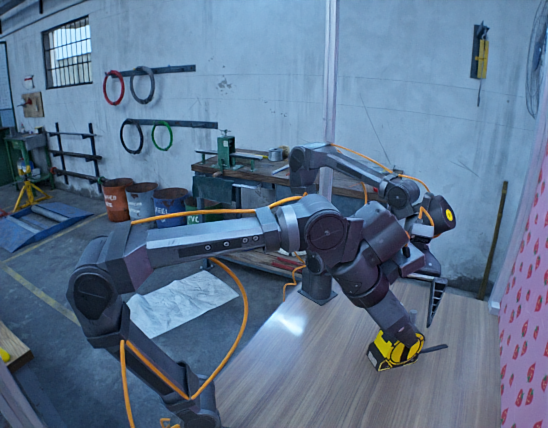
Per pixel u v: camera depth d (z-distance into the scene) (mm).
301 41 2294
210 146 2992
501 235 2150
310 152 817
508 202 2054
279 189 2120
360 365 746
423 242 631
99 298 351
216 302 2317
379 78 2161
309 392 679
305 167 844
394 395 662
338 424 603
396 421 601
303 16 2214
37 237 3029
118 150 3583
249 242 388
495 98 1868
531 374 501
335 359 766
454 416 596
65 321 2029
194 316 2173
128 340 393
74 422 1360
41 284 2387
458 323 862
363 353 781
